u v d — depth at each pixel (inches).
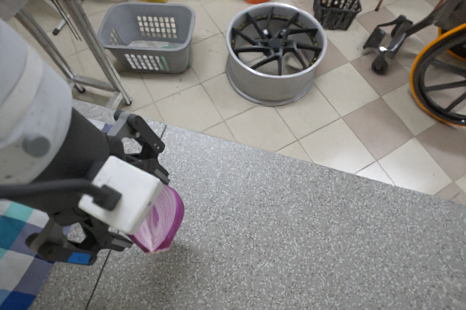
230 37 58.53
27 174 5.48
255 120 59.89
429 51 51.41
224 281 14.39
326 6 74.40
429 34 71.76
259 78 55.10
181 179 16.66
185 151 17.44
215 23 71.84
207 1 75.36
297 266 14.73
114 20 61.59
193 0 75.49
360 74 65.58
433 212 15.99
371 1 76.84
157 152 11.11
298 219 15.76
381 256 14.96
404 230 15.55
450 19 52.01
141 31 66.44
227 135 58.26
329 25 70.21
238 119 59.94
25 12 43.52
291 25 64.48
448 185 54.22
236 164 17.11
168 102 61.51
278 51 57.96
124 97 57.71
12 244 14.92
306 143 57.69
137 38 68.02
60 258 8.33
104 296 13.96
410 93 63.50
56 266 14.51
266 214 15.85
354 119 60.27
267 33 59.35
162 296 14.04
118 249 11.03
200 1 75.34
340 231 15.51
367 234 15.46
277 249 15.07
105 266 14.58
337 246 15.18
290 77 52.81
